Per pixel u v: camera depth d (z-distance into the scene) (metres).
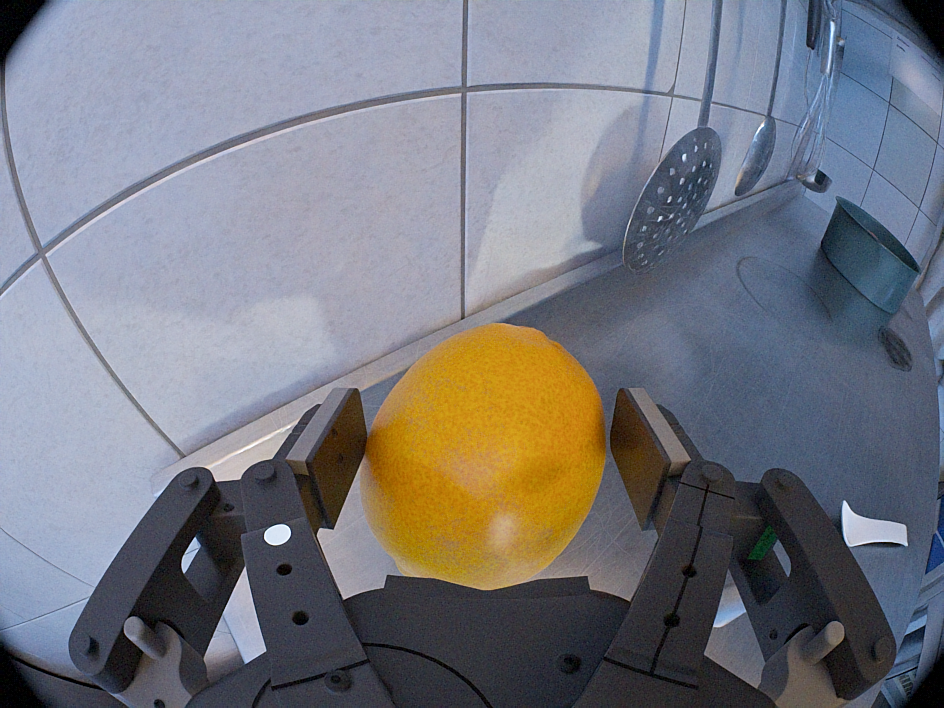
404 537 0.097
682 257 0.361
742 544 0.064
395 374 0.210
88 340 0.110
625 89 0.207
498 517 0.091
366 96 0.132
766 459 0.212
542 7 0.138
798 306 0.333
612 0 0.150
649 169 0.280
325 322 0.195
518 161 0.202
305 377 0.209
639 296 0.324
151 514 0.055
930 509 0.143
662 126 0.253
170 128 0.091
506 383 0.101
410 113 0.148
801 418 0.233
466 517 0.091
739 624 0.141
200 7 0.065
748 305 0.326
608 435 0.230
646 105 0.227
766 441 0.222
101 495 0.147
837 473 0.196
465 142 0.176
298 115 0.121
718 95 0.268
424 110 0.151
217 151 0.110
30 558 0.104
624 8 0.157
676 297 0.326
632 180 0.276
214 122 0.101
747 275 0.363
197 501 0.061
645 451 0.087
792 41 0.281
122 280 0.110
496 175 0.200
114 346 0.120
